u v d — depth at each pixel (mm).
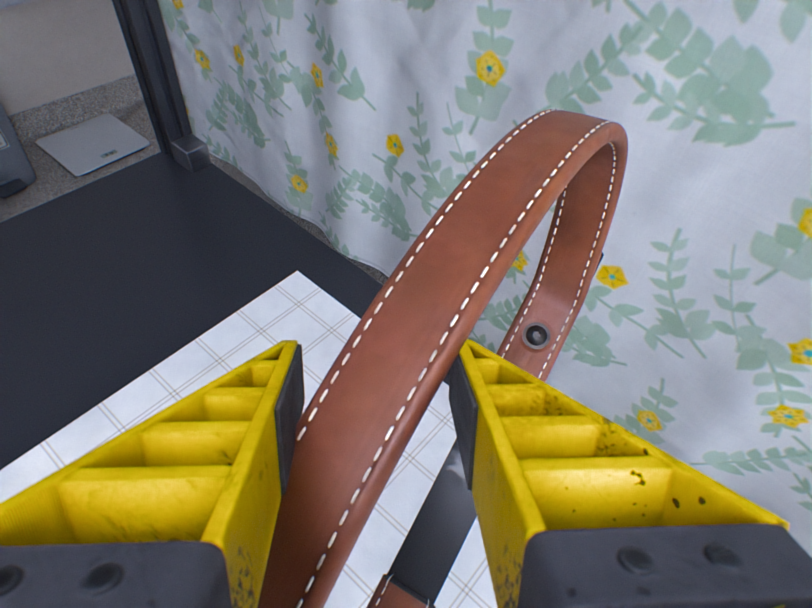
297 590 118
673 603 65
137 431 98
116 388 568
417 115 503
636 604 65
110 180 781
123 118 2191
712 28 307
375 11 468
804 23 282
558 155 162
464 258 141
